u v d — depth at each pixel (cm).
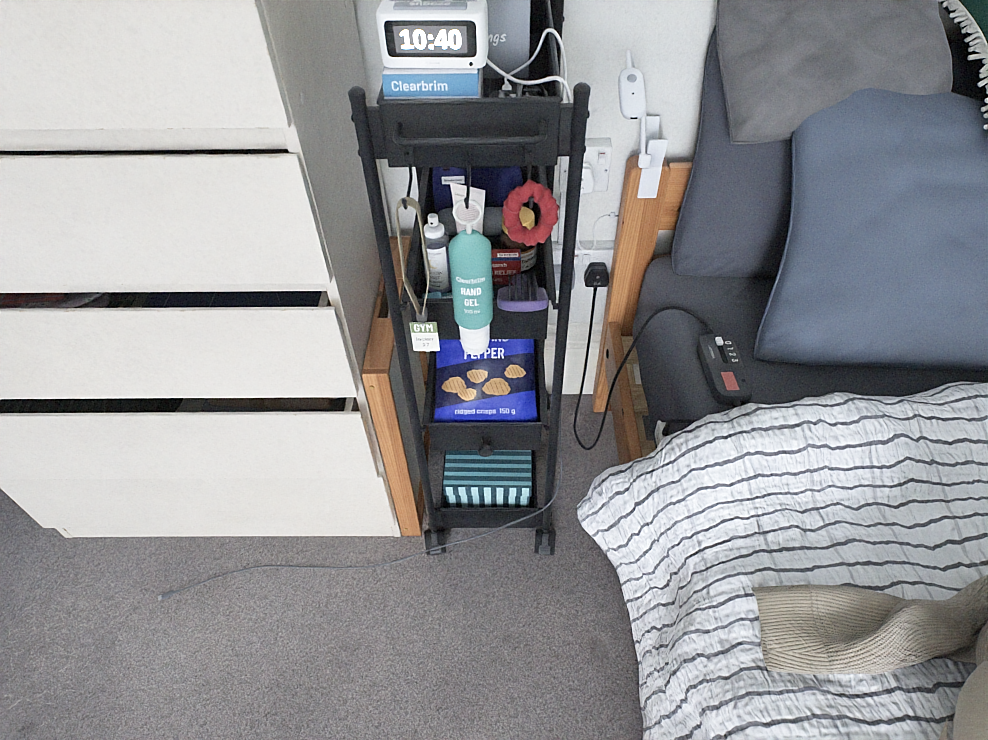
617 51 101.3
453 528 134.5
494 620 121.3
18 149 72.9
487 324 77.8
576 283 131.2
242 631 121.2
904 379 94.2
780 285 92.0
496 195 105.9
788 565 72.0
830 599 66.6
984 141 82.4
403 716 110.7
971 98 87.1
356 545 132.4
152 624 122.7
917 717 61.1
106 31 60.0
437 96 65.5
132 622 123.0
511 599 124.0
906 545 73.4
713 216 103.0
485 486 120.0
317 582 127.3
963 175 81.6
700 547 77.2
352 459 106.4
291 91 67.0
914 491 77.0
